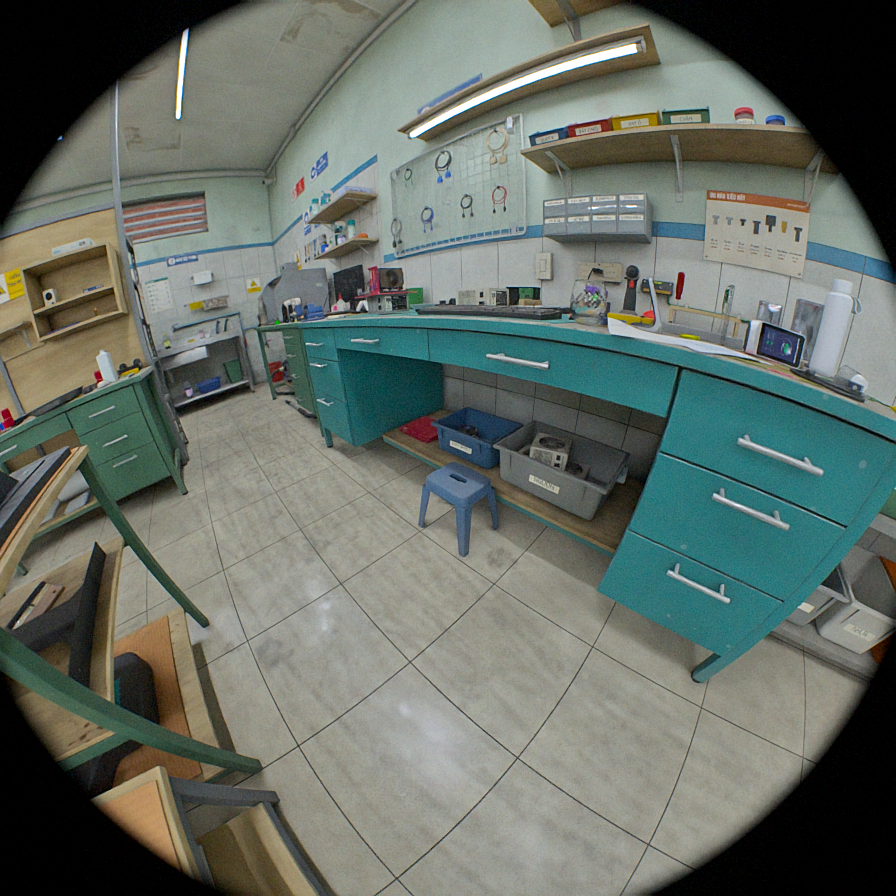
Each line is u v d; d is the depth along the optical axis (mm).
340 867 249
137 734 199
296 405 2776
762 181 388
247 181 2552
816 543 267
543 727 534
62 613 268
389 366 1551
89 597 329
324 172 1877
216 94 1052
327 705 602
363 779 439
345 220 1954
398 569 1043
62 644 243
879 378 321
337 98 1367
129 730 190
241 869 173
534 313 628
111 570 426
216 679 611
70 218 688
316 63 1072
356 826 337
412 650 762
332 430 1713
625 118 469
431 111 877
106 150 977
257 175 2582
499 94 734
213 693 570
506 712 584
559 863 242
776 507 324
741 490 372
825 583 437
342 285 2113
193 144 1560
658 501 512
